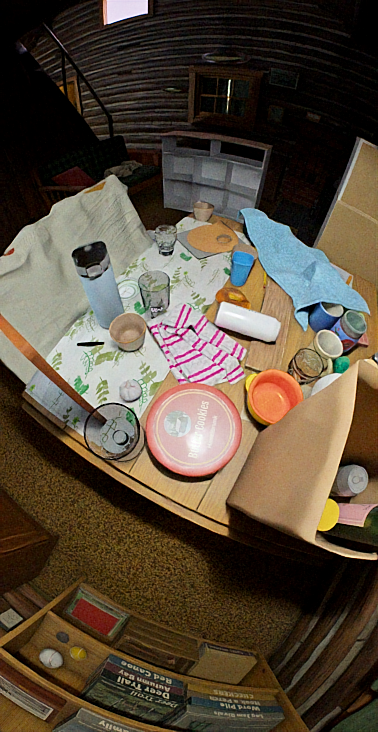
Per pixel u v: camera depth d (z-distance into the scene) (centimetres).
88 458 50.8
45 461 113.0
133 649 57.9
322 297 59.3
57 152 163.8
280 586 84.1
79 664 32.7
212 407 47.4
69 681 23.3
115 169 193.1
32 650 30.5
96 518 101.2
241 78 146.6
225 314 57.2
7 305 71.7
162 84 179.0
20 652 25.9
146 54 131.5
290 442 29.0
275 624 71.5
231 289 68.1
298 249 74.3
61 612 64.6
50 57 119.0
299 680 30.4
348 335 53.0
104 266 45.2
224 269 76.3
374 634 28.4
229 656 52.7
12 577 56.5
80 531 96.9
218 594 83.6
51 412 52.1
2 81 52.9
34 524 85.7
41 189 166.0
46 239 76.5
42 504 101.4
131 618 66.9
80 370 57.6
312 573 86.2
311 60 85.6
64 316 95.9
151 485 46.1
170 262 77.2
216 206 224.2
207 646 59.6
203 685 31.1
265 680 35.6
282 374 51.6
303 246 77.4
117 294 54.9
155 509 105.6
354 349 63.7
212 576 88.9
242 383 57.6
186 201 228.3
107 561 90.4
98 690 20.6
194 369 56.0
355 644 31.1
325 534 40.0
